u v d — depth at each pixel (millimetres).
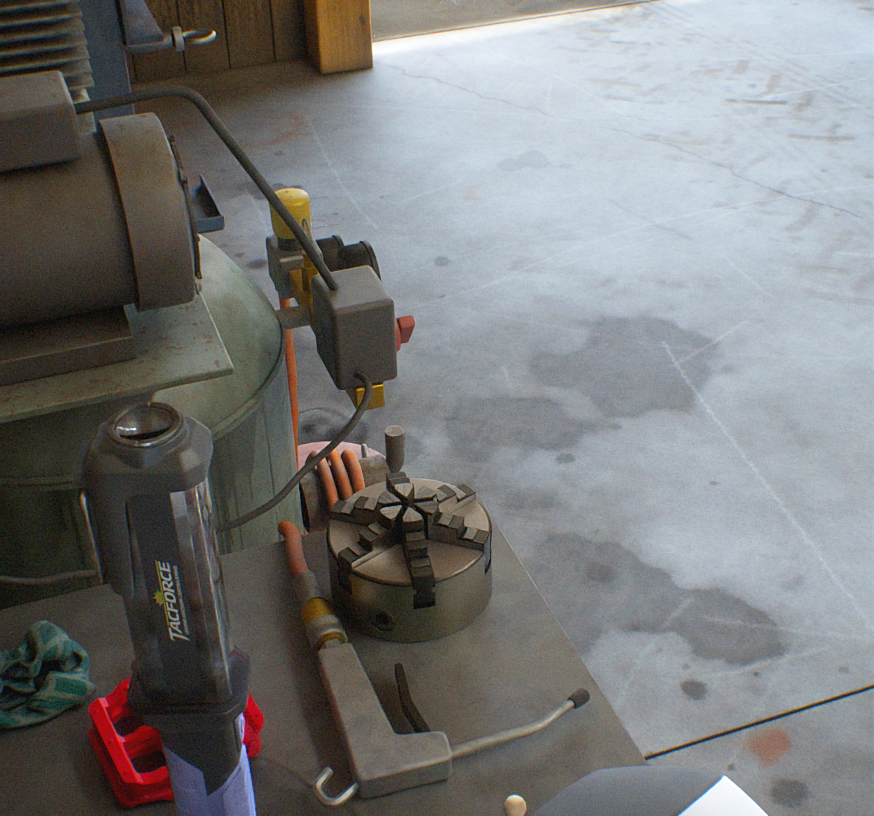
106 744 873
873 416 2706
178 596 652
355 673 922
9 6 1145
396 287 3188
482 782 872
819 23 4645
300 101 4169
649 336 2978
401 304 3121
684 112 4023
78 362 1052
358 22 4291
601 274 3216
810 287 3140
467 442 2666
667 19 4717
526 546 2401
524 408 2759
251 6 4328
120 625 1001
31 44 1179
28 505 1147
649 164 3724
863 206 3480
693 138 3863
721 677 2128
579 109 4062
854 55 4382
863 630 2207
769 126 3921
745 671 2137
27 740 911
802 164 3700
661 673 2138
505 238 3381
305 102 4161
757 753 2000
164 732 710
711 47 4475
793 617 2236
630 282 3180
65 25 1180
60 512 1153
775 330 2986
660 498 2505
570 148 3826
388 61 4440
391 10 4861
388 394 2813
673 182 3626
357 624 987
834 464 2578
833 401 2753
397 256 3316
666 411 2738
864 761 1982
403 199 3579
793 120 3953
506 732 887
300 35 4436
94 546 633
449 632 982
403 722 916
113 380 1044
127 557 632
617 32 4619
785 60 4359
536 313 3072
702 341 2956
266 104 4155
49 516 1155
